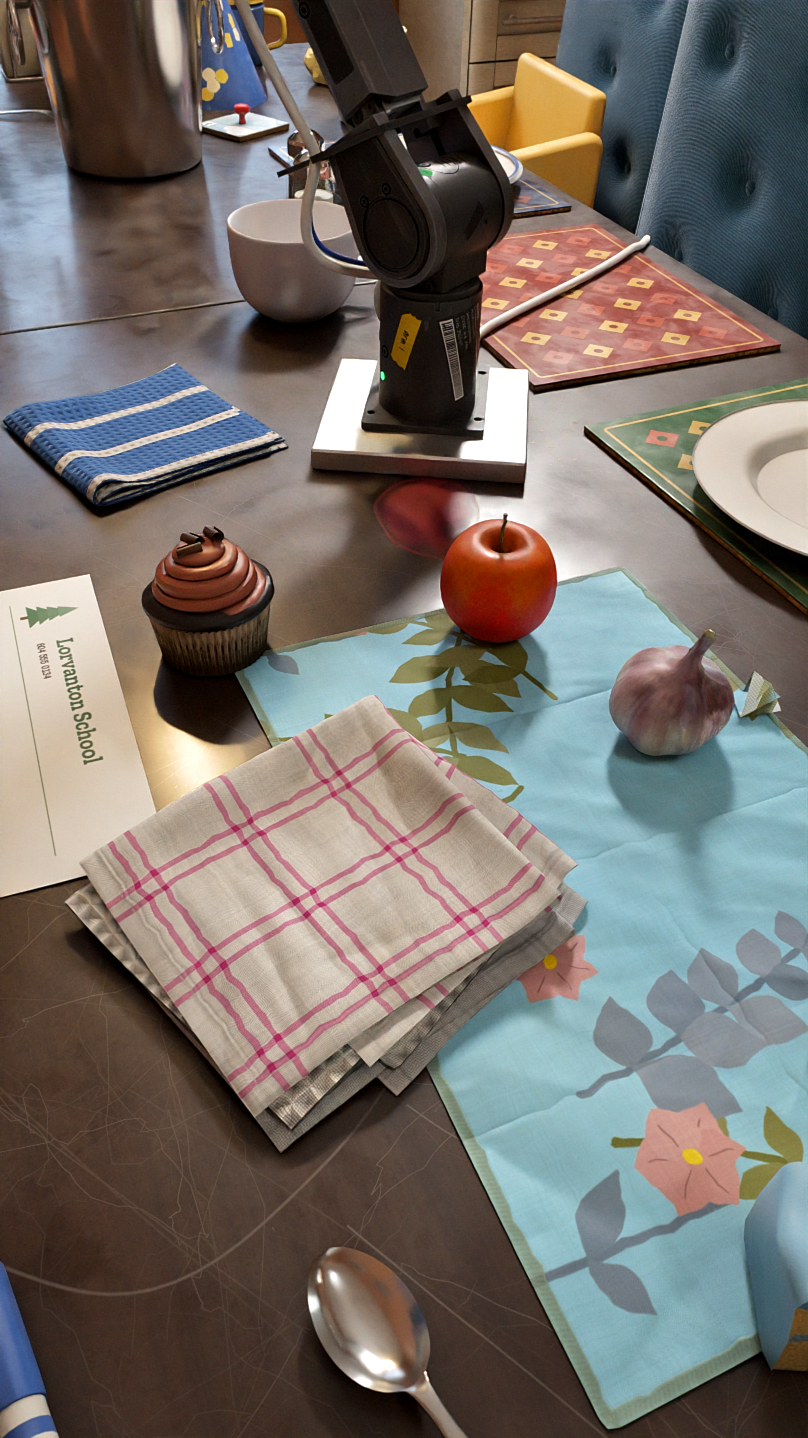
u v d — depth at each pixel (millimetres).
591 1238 357
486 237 677
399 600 614
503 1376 328
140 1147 377
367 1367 325
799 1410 323
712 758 525
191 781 507
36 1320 336
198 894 435
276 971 410
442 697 553
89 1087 393
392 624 597
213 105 1356
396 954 415
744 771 519
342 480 709
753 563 641
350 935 421
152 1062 401
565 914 450
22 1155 374
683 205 1398
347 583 625
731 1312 342
